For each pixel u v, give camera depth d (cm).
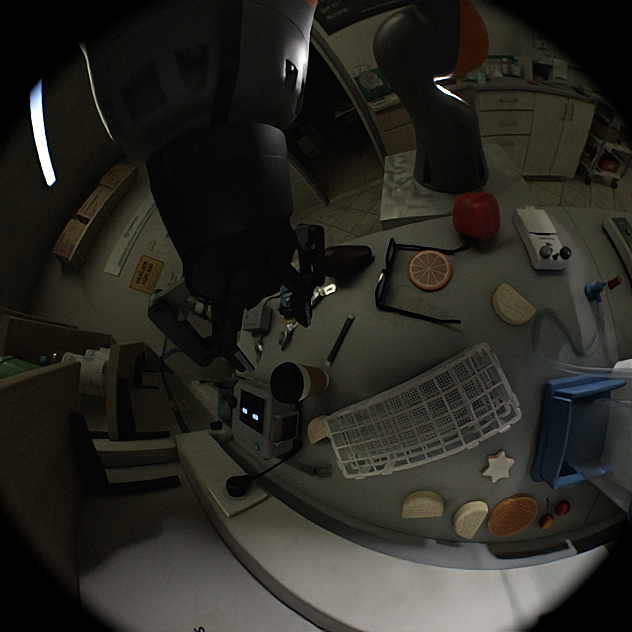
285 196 6.3
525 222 11.4
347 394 27.2
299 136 215.8
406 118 50.1
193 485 18.6
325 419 22.0
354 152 187.0
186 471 21.7
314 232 11.5
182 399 73.0
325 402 29.3
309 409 30.9
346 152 200.0
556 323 9.3
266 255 9.4
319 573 6.3
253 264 9.4
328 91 129.1
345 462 18.5
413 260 24.6
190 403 70.9
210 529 12.0
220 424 32.8
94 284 70.1
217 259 7.5
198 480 18.5
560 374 7.9
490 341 16.0
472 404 15.5
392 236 28.7
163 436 33.5
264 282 10.7
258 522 13.4
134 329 107.3
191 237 5.1
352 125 140.2
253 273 9.7
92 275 67.2
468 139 14.3
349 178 174.7
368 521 17.3
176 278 147.0
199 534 10.1
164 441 27.1
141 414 40.1
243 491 18.1
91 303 68.6
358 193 157.9
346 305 31.6
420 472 16.6
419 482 16.1
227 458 28.5
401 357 23.5
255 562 6.8
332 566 7.2
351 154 189.8
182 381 113.5
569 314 7.7
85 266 59.4
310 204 184.3
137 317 110.4
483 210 13.2
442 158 21.8
